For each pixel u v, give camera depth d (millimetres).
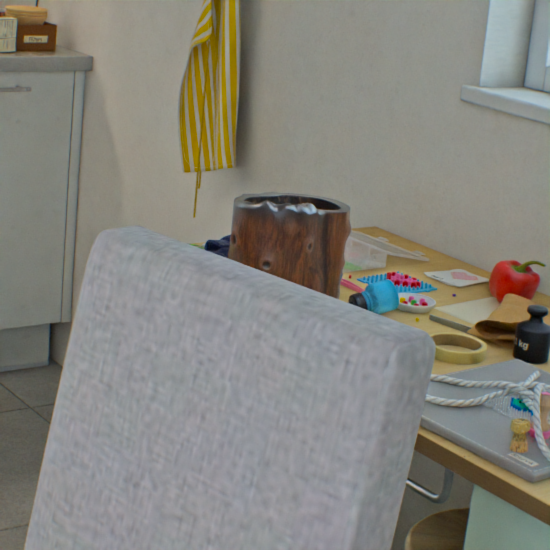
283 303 1330
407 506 2761
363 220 2789
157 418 1425
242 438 1344
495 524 1667
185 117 3084
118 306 1474
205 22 2976
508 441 1684
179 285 1416
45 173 3677
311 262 2074
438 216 2608
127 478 1452
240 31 2976
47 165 3674
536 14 2507
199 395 1386
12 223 3661
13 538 2914
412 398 1267
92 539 1486
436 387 1845
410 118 2645
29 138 3618
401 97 2660
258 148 3059
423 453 1714
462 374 1905
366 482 1253
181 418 1402
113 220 3616
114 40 3527
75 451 1511
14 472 3228
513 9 2483
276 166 3011
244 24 3057
